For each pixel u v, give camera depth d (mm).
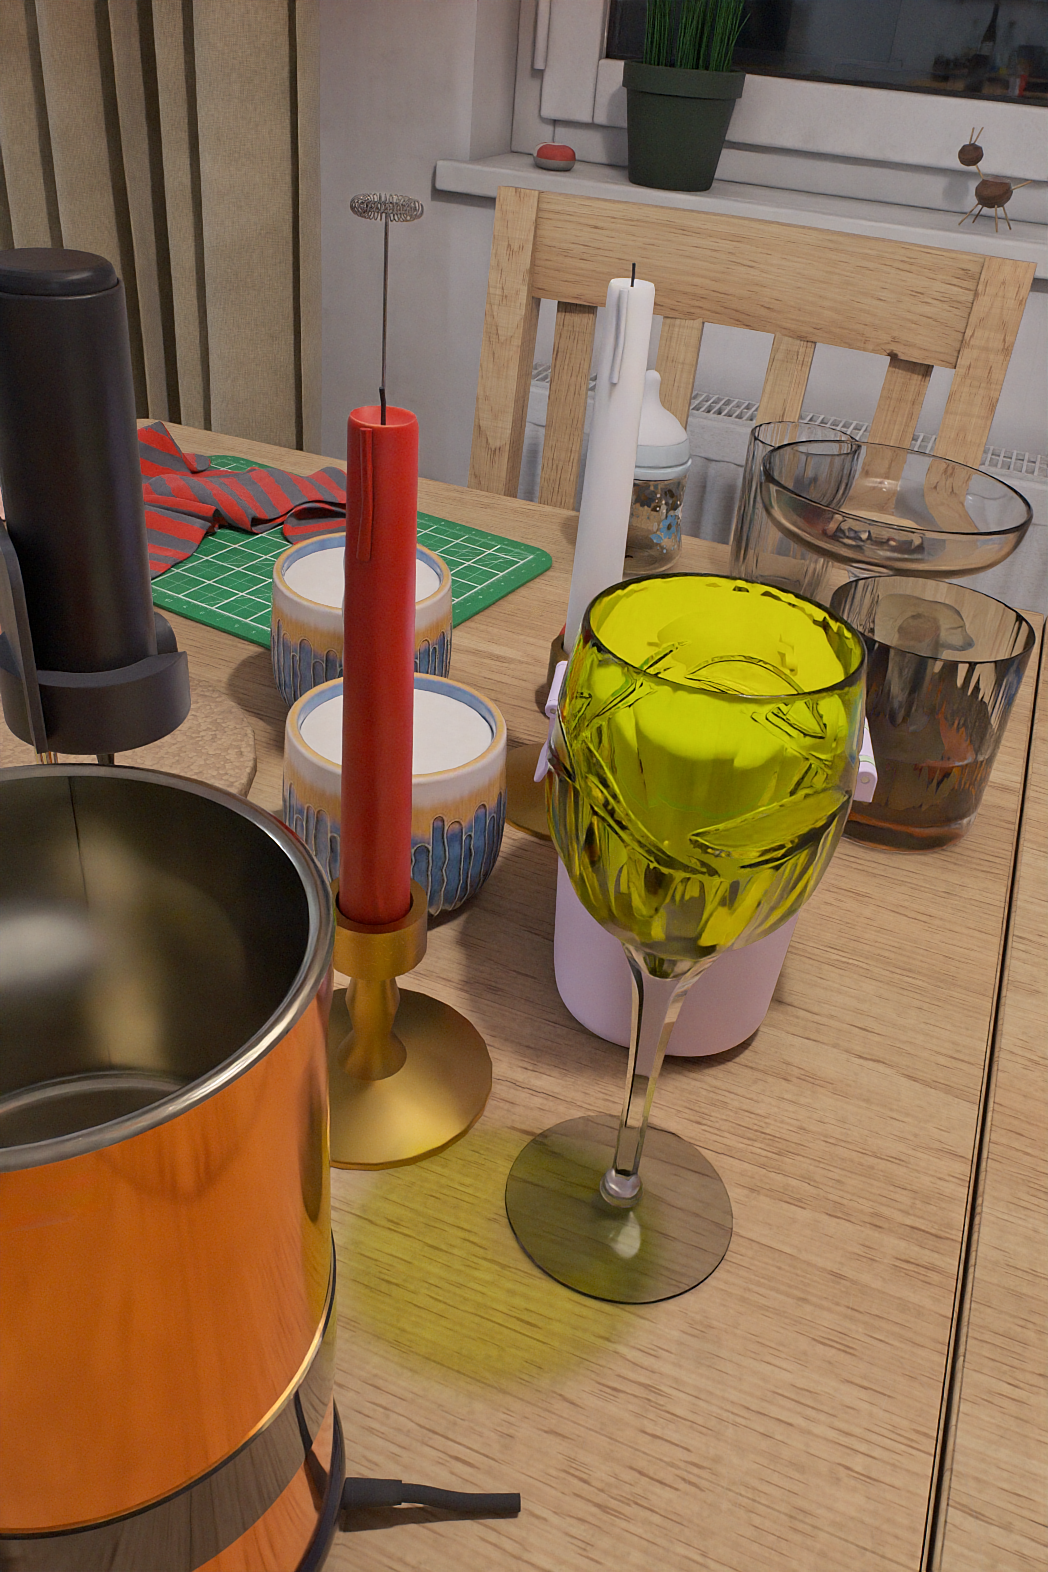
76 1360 191
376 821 361
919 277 899
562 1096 430
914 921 527
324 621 569
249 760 573
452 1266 371
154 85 1336
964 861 567
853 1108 436
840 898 537
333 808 463
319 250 1371
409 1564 301
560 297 1004
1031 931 528
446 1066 429
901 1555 311
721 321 977
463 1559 303
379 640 331
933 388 1359
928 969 502
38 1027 273
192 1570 236
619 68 1412
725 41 1291
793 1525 315
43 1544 215
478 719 505
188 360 1420
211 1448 222
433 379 1576
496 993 471
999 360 891
